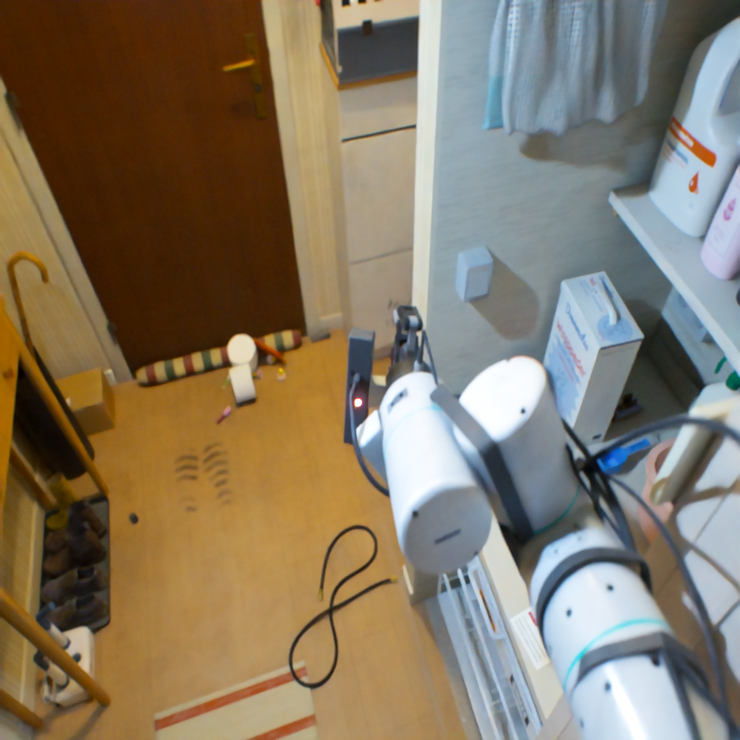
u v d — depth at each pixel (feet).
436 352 4.254
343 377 8.995
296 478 8.043
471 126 3.154
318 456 8.231
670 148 3.331
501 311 4.173
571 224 3.827
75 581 6.967
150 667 6.722
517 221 3.677
